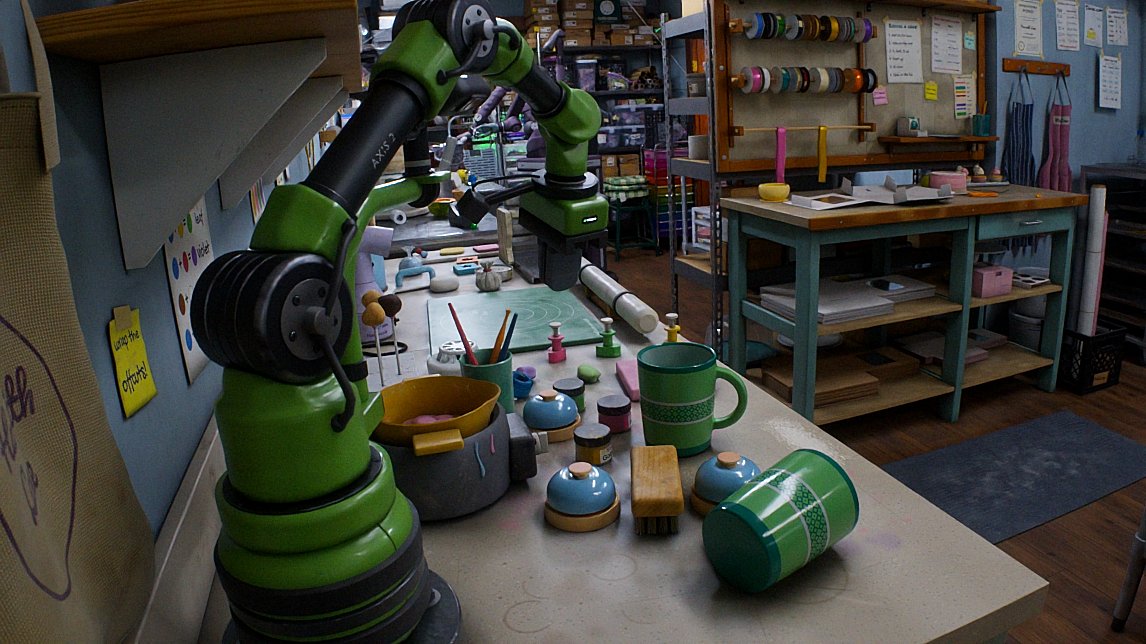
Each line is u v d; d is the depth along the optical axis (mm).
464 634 487
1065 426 2582
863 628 503
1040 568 1778
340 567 399
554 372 1090
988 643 521
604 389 1014
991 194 2640
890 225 2411
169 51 494
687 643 508
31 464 299
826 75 2710
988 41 3081
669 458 714
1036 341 3163
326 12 432
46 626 238
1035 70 3131
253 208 1210
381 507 428
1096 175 3452
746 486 580
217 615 541
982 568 552
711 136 2802
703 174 2924
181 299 692
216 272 394
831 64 2860
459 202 715
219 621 533
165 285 649
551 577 599
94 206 478
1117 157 3486
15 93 272
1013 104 3093
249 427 383
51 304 320
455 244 2151
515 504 721
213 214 896
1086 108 3321
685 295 4914
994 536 1956
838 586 556
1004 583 528
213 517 631
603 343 1146
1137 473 2164
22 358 303
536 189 731
